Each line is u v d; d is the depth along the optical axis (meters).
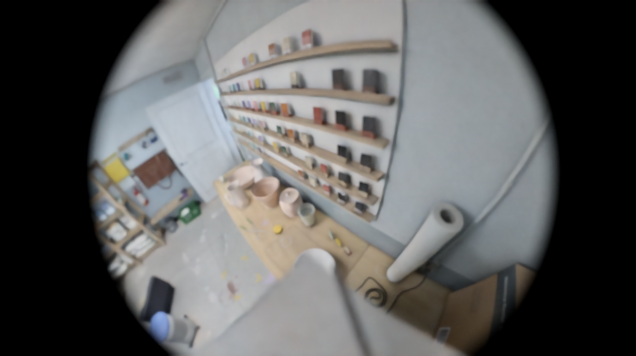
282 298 0.189
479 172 0.305
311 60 0.470
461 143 0.312
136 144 1.400
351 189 0.675
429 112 0.336
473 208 0.358
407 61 0.300
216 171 2.580
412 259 0.485
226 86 1.138
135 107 1.232
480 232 0.365
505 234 0.294
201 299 1.274
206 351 0.113
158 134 1.643
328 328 0.153
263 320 0.162
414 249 0.462
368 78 0.354
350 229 1.000
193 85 1.732
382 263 0.805
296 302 0.184
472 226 0.363
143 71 0.961
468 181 0.340
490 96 0.209
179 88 1.652
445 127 0.325
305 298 0.189
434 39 0.228
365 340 0.122
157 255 1.666
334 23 0.337
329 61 0.430
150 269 1.453
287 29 0.442
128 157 1.302
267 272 1.608
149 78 1.241
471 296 0.387
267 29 0.494
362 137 0.461
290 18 0.403
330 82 0.478
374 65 0.352
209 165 2.431
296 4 0.366
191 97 1.788
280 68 0.590
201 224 2.201
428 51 0.253
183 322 0.903
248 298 1.354
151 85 1.305
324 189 0.834
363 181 0.641
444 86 0.275
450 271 0.543
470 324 0.290
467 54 0.200
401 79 0.335
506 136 0.217
